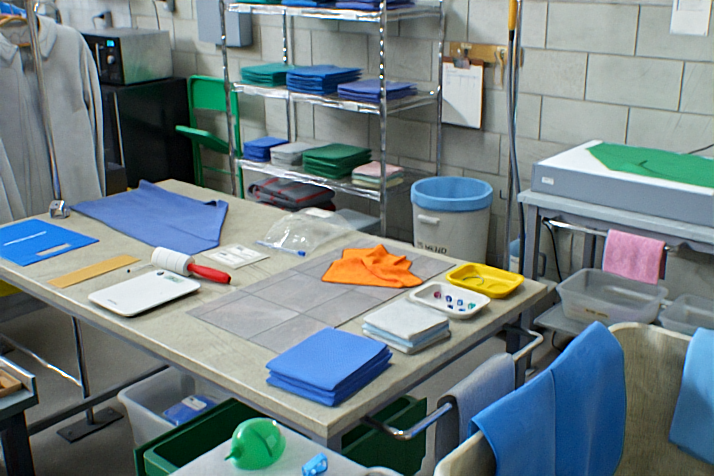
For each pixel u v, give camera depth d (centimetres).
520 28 317.2
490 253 401.0
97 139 284.8
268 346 170.9
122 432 294.1
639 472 192.6
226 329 178.5
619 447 182.9
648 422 188.3
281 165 418.7
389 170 386.0
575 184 296.7
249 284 202.3
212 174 529.1
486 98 377.9
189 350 170.3
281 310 187.3
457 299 191.6
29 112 265.9
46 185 276.7
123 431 294.7
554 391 161.0
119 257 220.2
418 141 410.9
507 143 377.1
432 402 310.3
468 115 381.7
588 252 355.9
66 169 279.2
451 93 384.6
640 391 187.4
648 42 322.1
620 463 193.8
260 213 254.4
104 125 483.4
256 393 155.0
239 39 462.3
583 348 169.4
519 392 152.2
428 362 164.9
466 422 163.6
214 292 198.0
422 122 406.0
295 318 183.2
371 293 195.6
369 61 417.6
